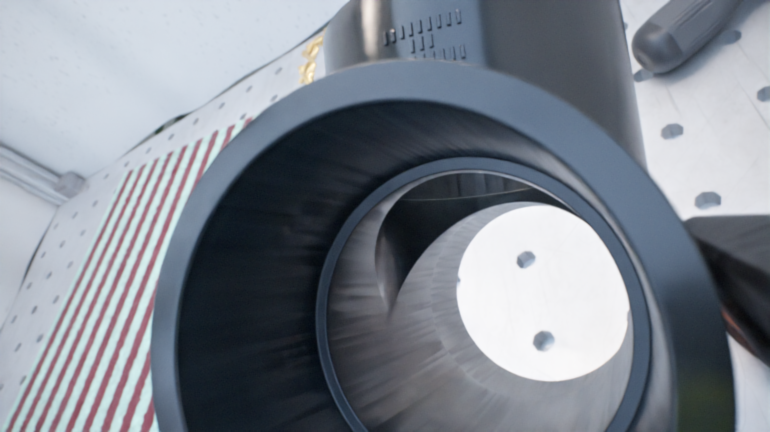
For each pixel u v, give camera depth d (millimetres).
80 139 762
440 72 61
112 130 762
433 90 61
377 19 104
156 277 544
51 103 714
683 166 288
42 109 717
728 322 218
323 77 68
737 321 57
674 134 313
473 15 96
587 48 99
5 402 593
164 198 630
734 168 272
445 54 97
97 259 648
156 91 709
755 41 302
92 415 479
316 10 622
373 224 112
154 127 770
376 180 101
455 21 97
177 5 609
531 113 56
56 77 689
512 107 57
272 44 647
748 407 218
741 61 301
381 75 64
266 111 71
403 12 101
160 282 77
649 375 80
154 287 535
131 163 757
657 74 328
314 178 86
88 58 673
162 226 595
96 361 524
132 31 627
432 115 68
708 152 284
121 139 775
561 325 280
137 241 611
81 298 617
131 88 713
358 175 95
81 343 561
